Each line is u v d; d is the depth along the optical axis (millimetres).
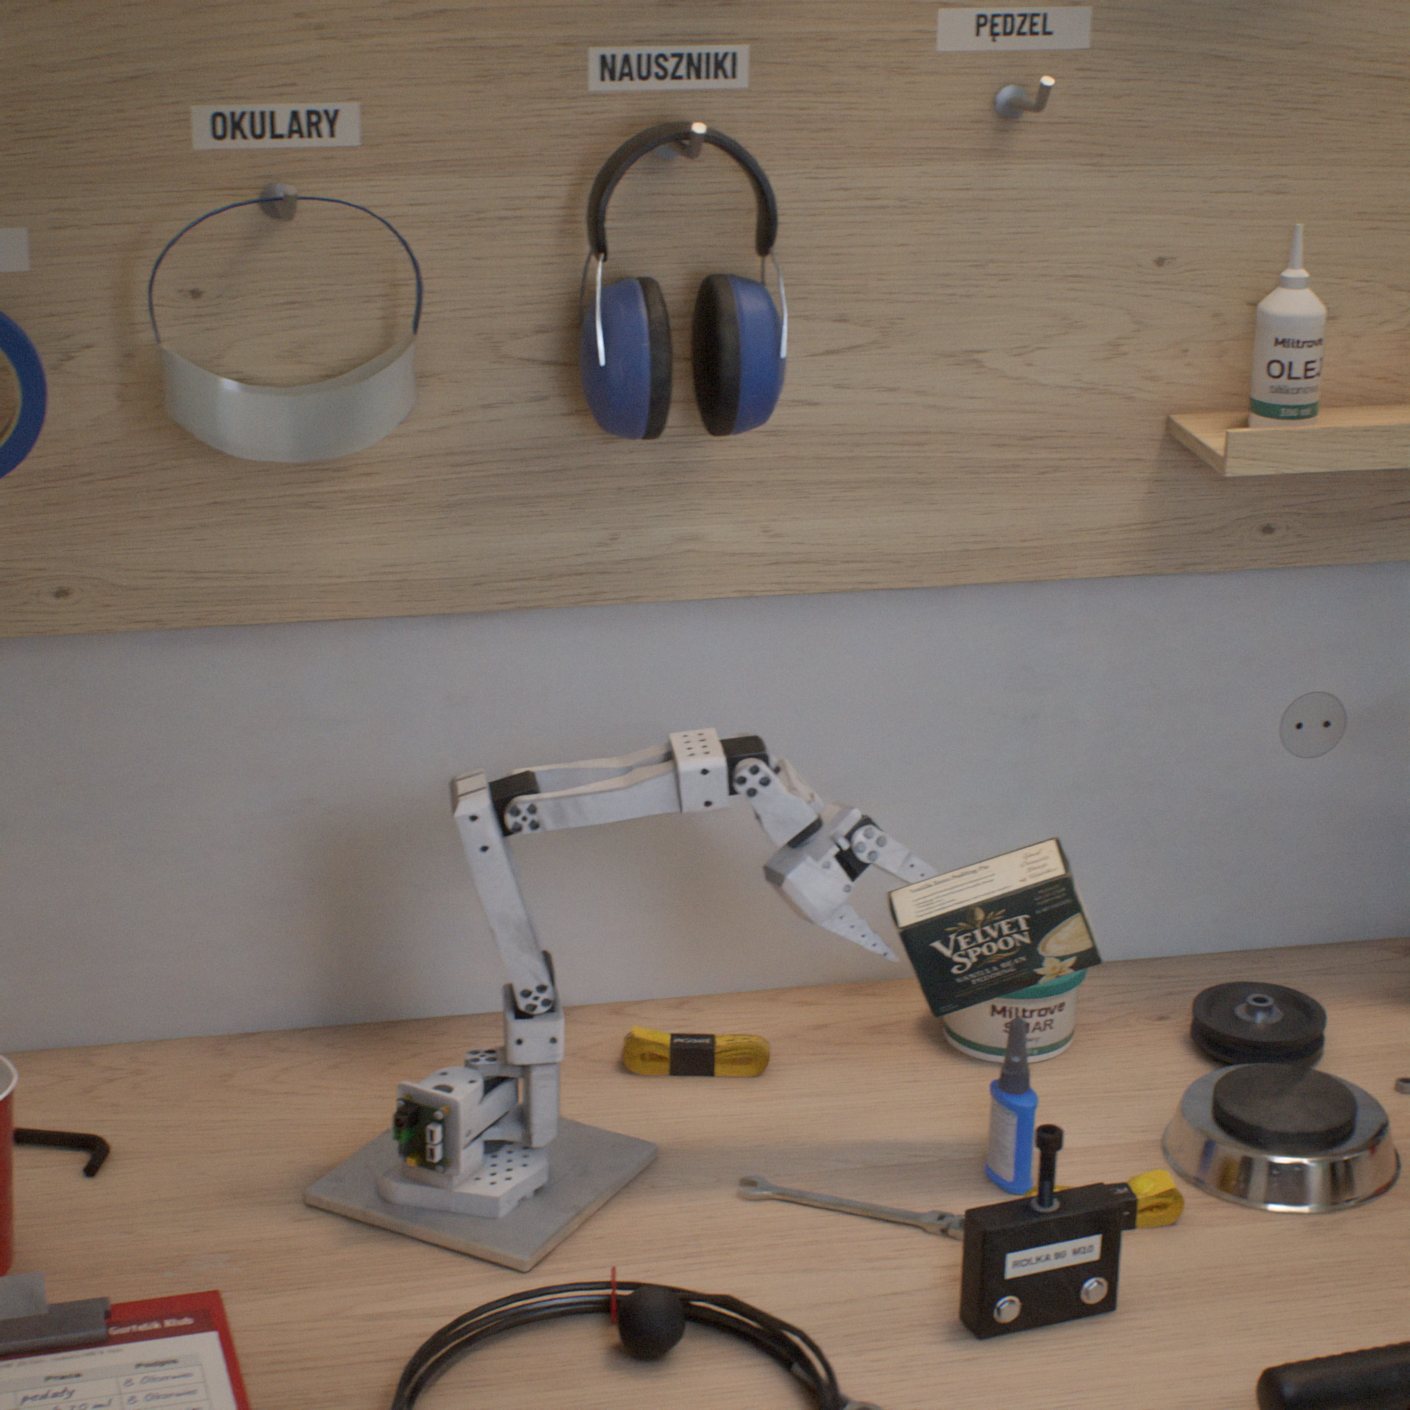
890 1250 1801
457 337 1882
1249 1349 1708
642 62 1845
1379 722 2160
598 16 1830
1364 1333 1725
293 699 1979
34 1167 1877
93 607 1894
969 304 1946
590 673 2017
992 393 1971
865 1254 1797
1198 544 2042
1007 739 2101
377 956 2058
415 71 1818
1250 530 2047
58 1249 1787
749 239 1900
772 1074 2006
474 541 1932
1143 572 2041
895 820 2105
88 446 1857
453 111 1831
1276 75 1935
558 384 1907
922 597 2049
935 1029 2071
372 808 2018
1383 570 2117
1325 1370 1627
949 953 1823
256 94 1803
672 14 1839
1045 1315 1723
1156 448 2010
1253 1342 1715
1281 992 2071
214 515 1889
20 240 1803
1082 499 2012
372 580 1927
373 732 1999
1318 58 1937
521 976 1794
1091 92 1913
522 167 1853
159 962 2025
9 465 1789
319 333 1863
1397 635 2138
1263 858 2180
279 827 2009
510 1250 1775
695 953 2109
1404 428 1926
